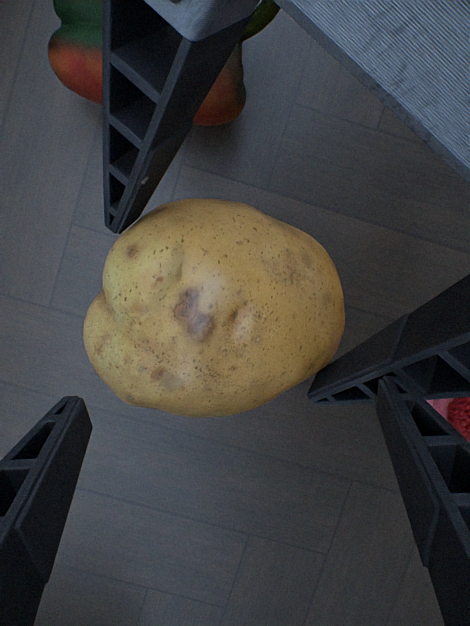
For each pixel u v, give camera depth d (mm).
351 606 282
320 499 275
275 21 249
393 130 256
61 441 111
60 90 249
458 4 63
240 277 130
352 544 278
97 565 275
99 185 255
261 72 251
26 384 264
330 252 262
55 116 251
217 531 275
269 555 278
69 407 122
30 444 112
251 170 256
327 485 275
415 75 71
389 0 67
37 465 103
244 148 255
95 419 267
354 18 70
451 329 111
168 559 276
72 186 254
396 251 262
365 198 259
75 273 259
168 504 273
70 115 251
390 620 284
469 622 77
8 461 105
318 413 270
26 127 251
